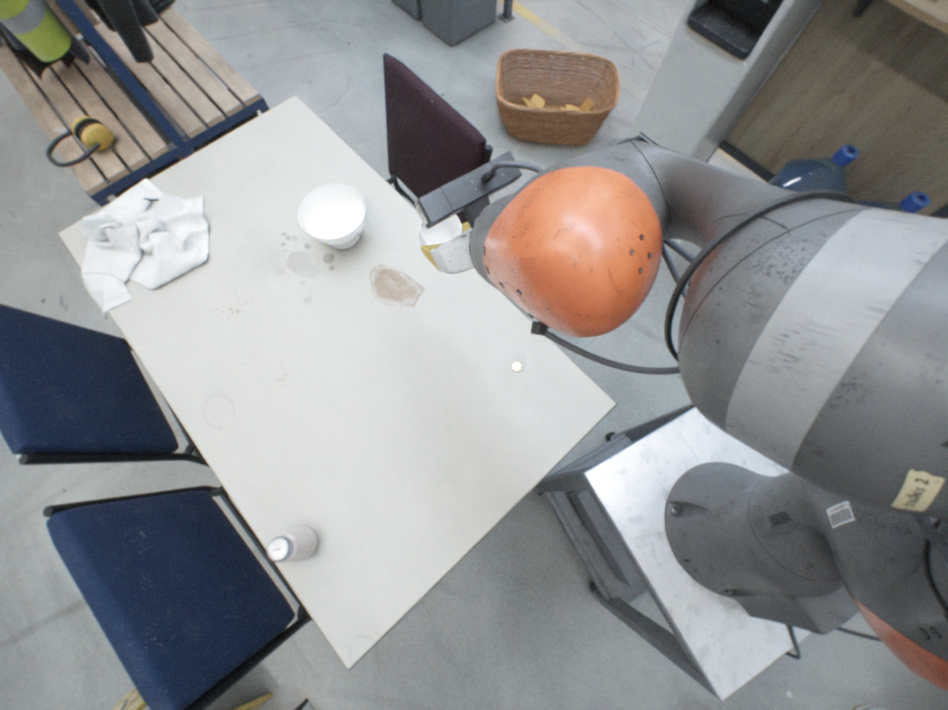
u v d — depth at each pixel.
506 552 1.414
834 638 1.334
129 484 1.474
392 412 0.828
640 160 0.306
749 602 0.691
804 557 0.536
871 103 1.408
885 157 1.473
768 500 0.562
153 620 0.673
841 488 0.177
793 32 1.373
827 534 0.464
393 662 1.302
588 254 0.262
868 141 1.481
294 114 1.097
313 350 0.871
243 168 1.033
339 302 0.909
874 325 0.151
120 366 1.070
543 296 0.292
